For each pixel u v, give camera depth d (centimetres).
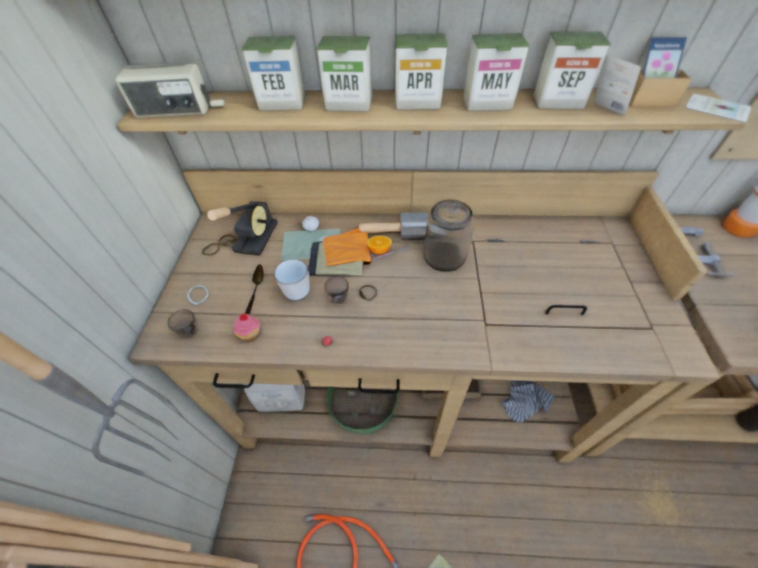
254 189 119.8
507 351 92.6
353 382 101.6
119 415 93.9
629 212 119.5
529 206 119.6
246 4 83.2
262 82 85.3
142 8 84.9
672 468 155.4
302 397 153.5
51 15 73.0
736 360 89.3
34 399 71.3
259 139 108.5
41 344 72.4
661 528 142.7
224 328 99.2
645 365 89.2
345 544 142.5
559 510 147.3
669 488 150.9
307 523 147.1
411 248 115.3
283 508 150.5
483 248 114.3
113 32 89.9
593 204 117.8
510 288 104.5
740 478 152.3
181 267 113.2
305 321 99.8
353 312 101.2
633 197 115.0
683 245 96.7
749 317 96.5
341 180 115.5
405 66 81.3
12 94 66.0
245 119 88.3
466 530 144.1
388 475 156.9
